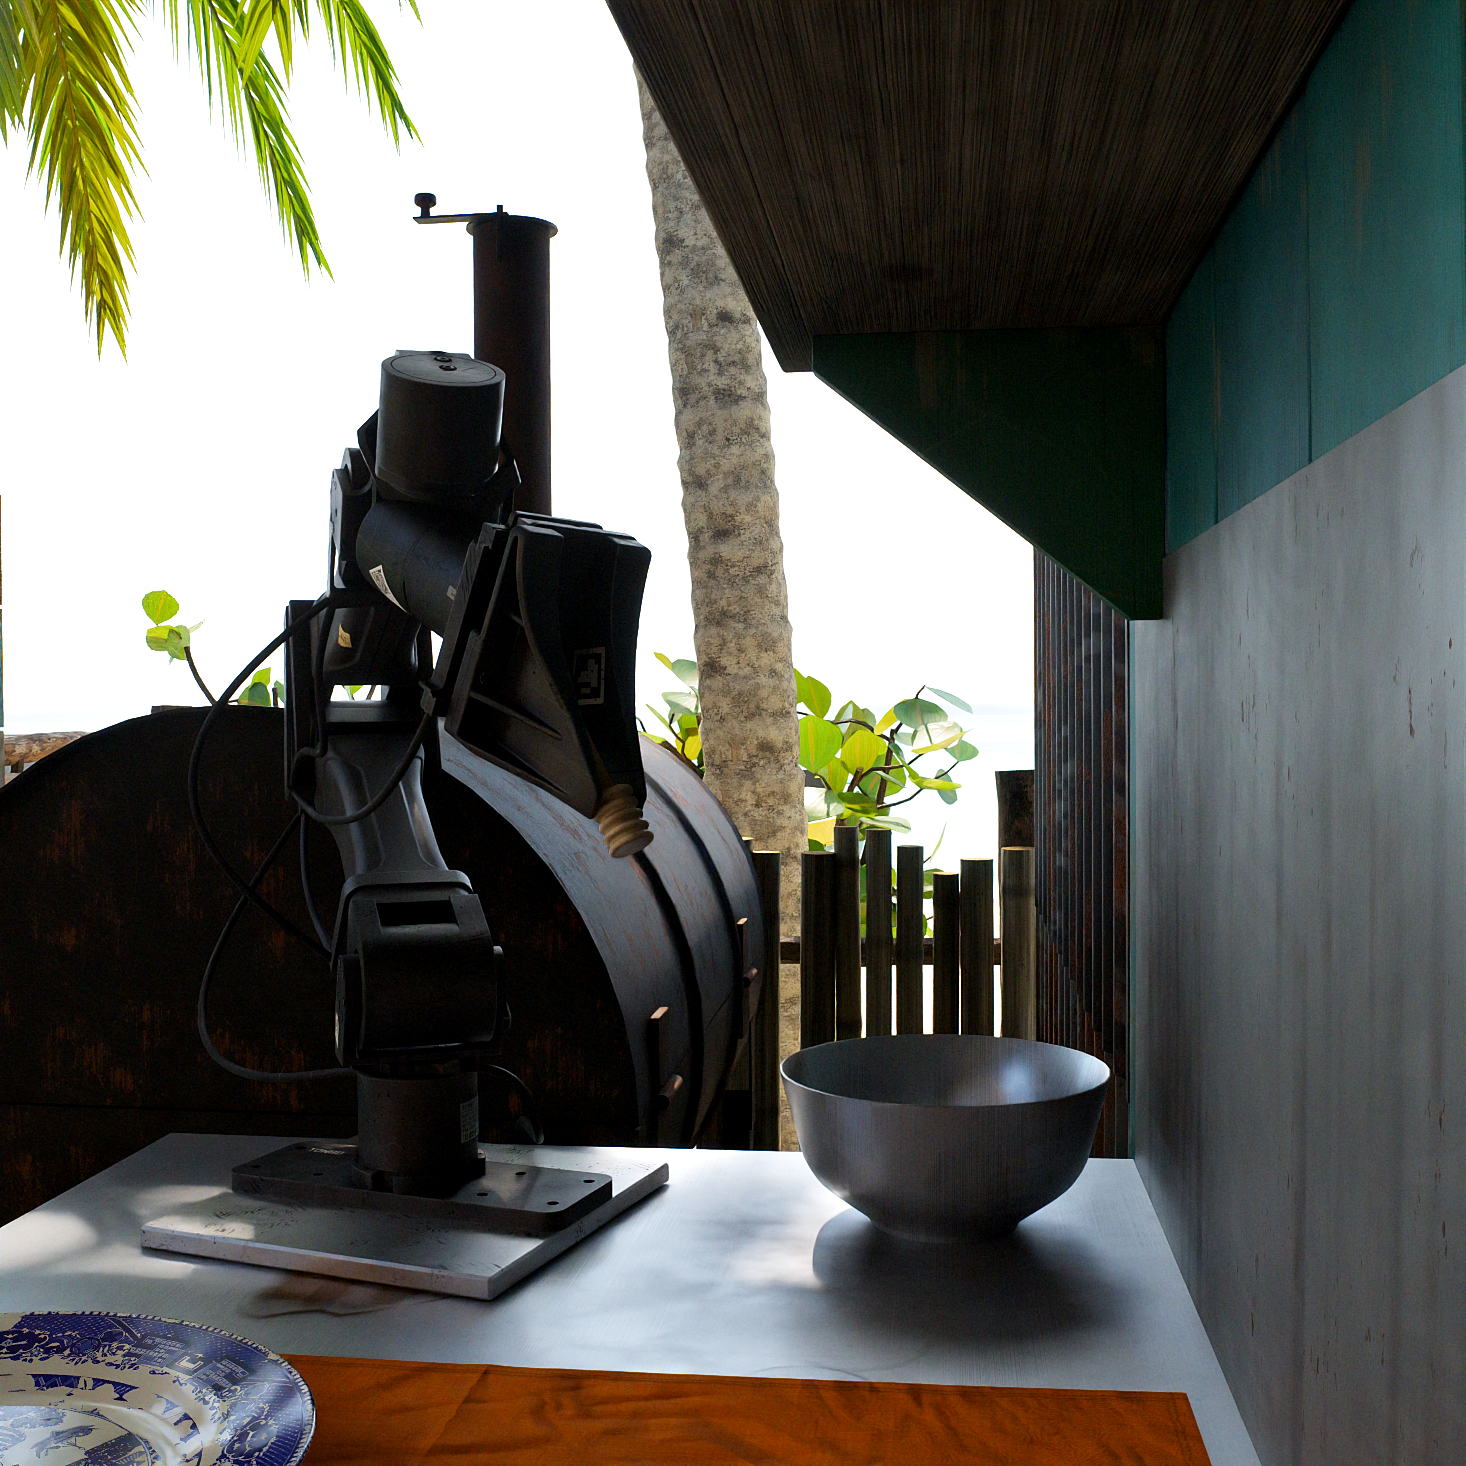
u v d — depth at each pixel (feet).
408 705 3.455
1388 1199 1.326
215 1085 3.805
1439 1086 1.191
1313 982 1.602
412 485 2.452
